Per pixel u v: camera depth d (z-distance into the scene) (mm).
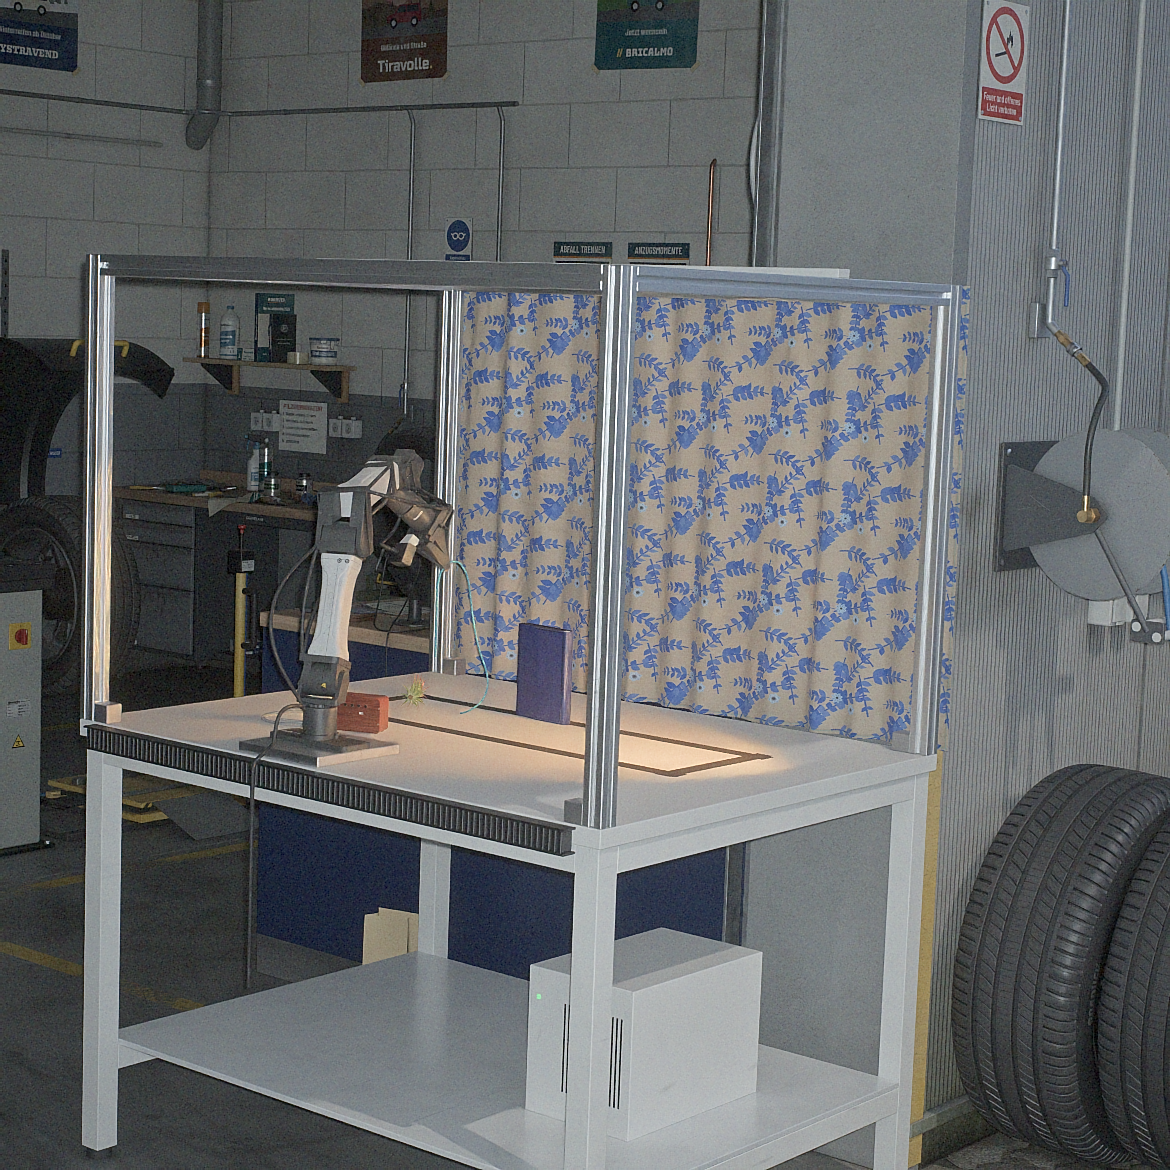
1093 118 4923
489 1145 4166
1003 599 4839
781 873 4884
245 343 10689
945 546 4510
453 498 5309
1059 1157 4896
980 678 4798
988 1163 4849
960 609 4709
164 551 10232
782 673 4808
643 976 4278
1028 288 4789
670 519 4967
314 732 4317
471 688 5143
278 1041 4707
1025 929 4606
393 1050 4676
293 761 4247
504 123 9575
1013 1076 4651
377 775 4158
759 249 4846
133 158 10435
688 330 4901
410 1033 4789
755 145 4991
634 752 4464
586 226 9374
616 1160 4115
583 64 9332
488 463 5290
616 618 3767
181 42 10574
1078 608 5087
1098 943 4573
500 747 4465
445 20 9785
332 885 5829
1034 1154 4908
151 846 7362
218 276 4274
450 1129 4240
